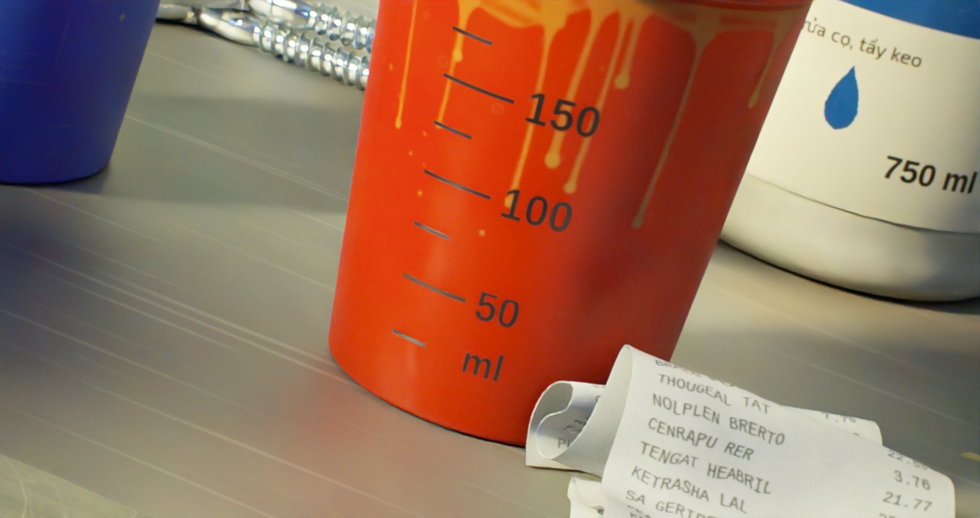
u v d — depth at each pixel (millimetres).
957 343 577
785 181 583
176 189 545
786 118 580
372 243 468
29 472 372
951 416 536
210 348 475
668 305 469
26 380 444
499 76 444
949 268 589
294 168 575
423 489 443
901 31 568
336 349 482
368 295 471
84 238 509
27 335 461
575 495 453
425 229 457
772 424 446
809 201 582
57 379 448
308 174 574
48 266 492
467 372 463
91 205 525
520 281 455
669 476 441
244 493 426
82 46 518
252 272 514
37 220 511
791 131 580
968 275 593
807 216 583
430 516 435
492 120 447
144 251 510
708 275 578
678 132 449
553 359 462
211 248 520
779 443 447
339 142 599
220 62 632
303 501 428
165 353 468
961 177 580
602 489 438
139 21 528
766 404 447
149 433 437
